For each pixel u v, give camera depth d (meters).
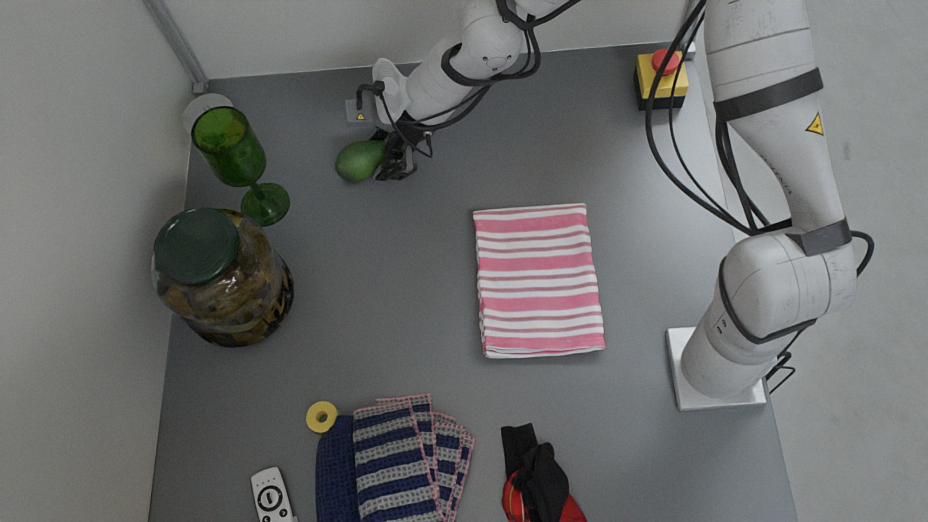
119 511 0.920
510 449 0.997
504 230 1.120
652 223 1.124
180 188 1.175
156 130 1.104
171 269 0.922
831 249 0.710
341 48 1.232
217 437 1.031
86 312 0.879
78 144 0.889
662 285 1.083
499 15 0.874
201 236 0.939
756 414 1.002
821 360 1.742
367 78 1.263
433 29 1.204
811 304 0.718
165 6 1.121
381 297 1.101
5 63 0.764
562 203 1.147
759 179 1.941
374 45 1.229
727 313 0.802
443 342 1.067
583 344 1.029
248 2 1.131
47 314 0.802
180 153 1.185
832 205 0.710
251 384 1.059
